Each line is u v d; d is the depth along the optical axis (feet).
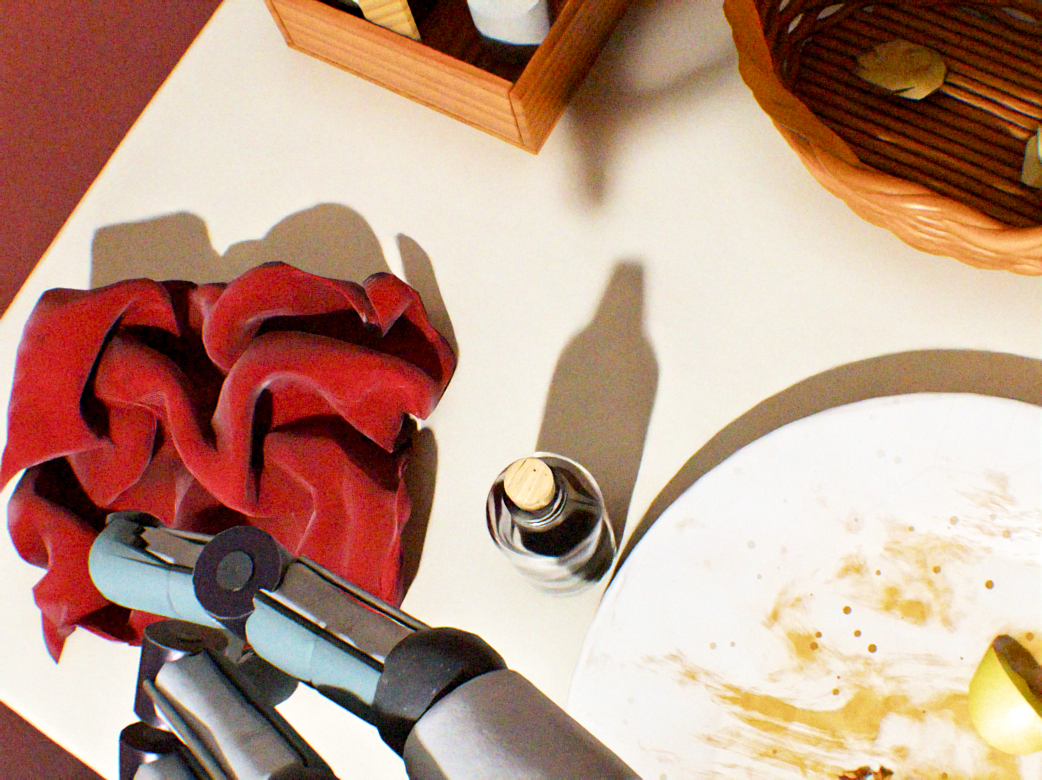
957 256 1.767
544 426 1.818
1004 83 1.860
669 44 1.971
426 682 0.692
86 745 1.766
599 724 1.614
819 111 1.885
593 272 1.876
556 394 1.830
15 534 1.770
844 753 1.607
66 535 1.759
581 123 1.950
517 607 1.749
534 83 1.811
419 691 0.691
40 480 1.814
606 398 1.819
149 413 1.826
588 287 1.871
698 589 1.659
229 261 1.959
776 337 1.812
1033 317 1.771
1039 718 1.533
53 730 1.781
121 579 0.789
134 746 0.830
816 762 1.609
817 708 1.629
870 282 1.818
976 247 1.677
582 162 1.930
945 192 1.822
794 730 1.624
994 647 1.620
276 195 1.982
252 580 0.756
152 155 2.034
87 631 1.816
